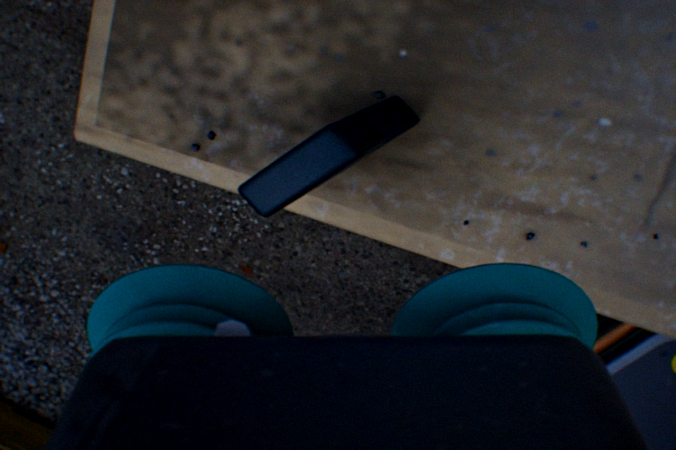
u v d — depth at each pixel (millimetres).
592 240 236
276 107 256
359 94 244
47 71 1223
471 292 117
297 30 242
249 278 1246
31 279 1433
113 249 1324
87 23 1160
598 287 242
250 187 205
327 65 244
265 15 244
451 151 241
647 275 235
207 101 264
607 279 240
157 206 1252
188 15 253
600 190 229
